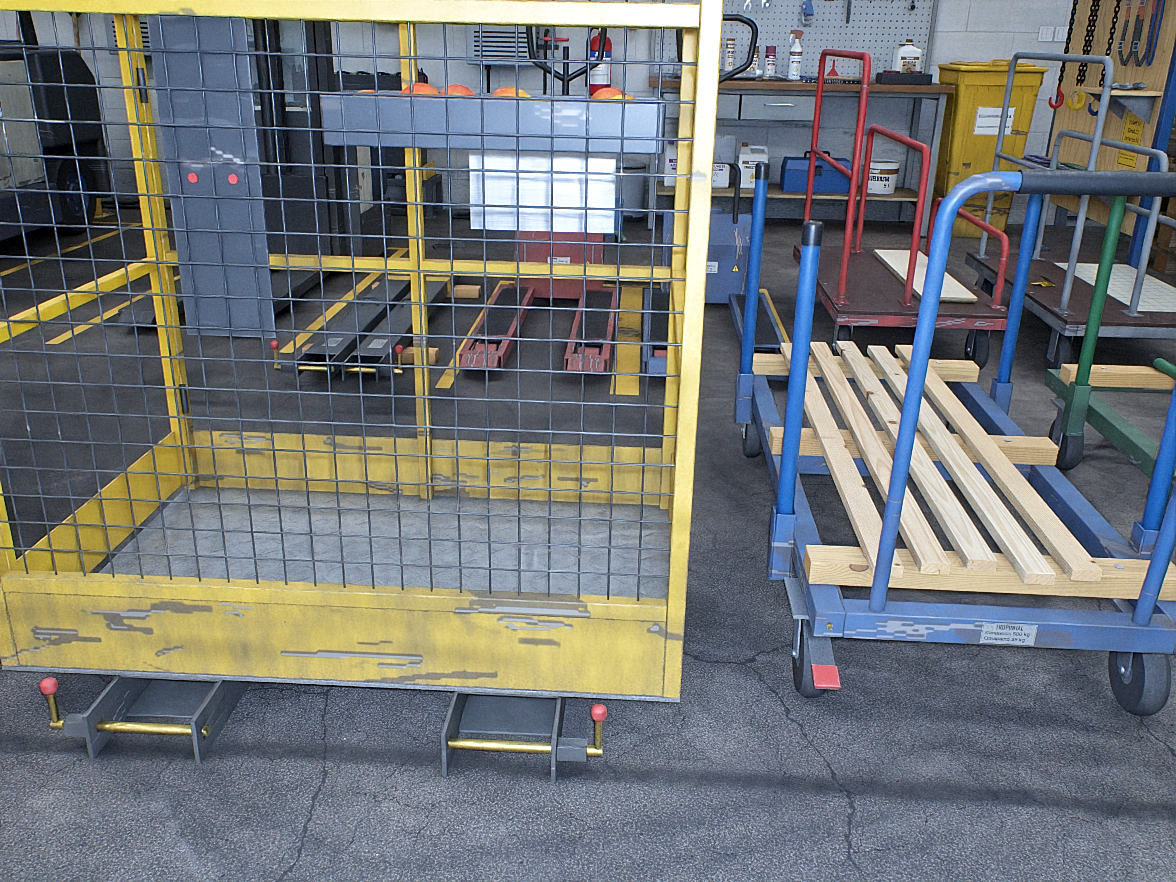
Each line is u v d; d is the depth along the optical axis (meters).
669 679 1.794
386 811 1.670
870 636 1.797
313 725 1.871
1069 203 5.730
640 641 1.774
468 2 1.418
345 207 5.164
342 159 5.080
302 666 1.832
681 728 1.882
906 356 2.991
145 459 2.349
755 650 2.125
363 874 1.546
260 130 5.053
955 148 6.386
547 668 1.805
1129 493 2.905
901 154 6.993
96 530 2.149
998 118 6.297
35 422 3.252
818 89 4.518
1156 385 2.968
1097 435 3.327
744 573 2.428
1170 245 5.591
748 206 7.174
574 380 3.750
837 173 6.670
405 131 1.496
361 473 2.558
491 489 2.554
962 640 1.789
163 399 3.474
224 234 1.574
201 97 1.503
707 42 1.419
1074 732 1.898
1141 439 2.591
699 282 1.539
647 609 1.746
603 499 2.546
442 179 7.227
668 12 1.408
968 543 1.889
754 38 4.562
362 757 1.791
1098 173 1.434
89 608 1.813
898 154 6.994
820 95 4.525
